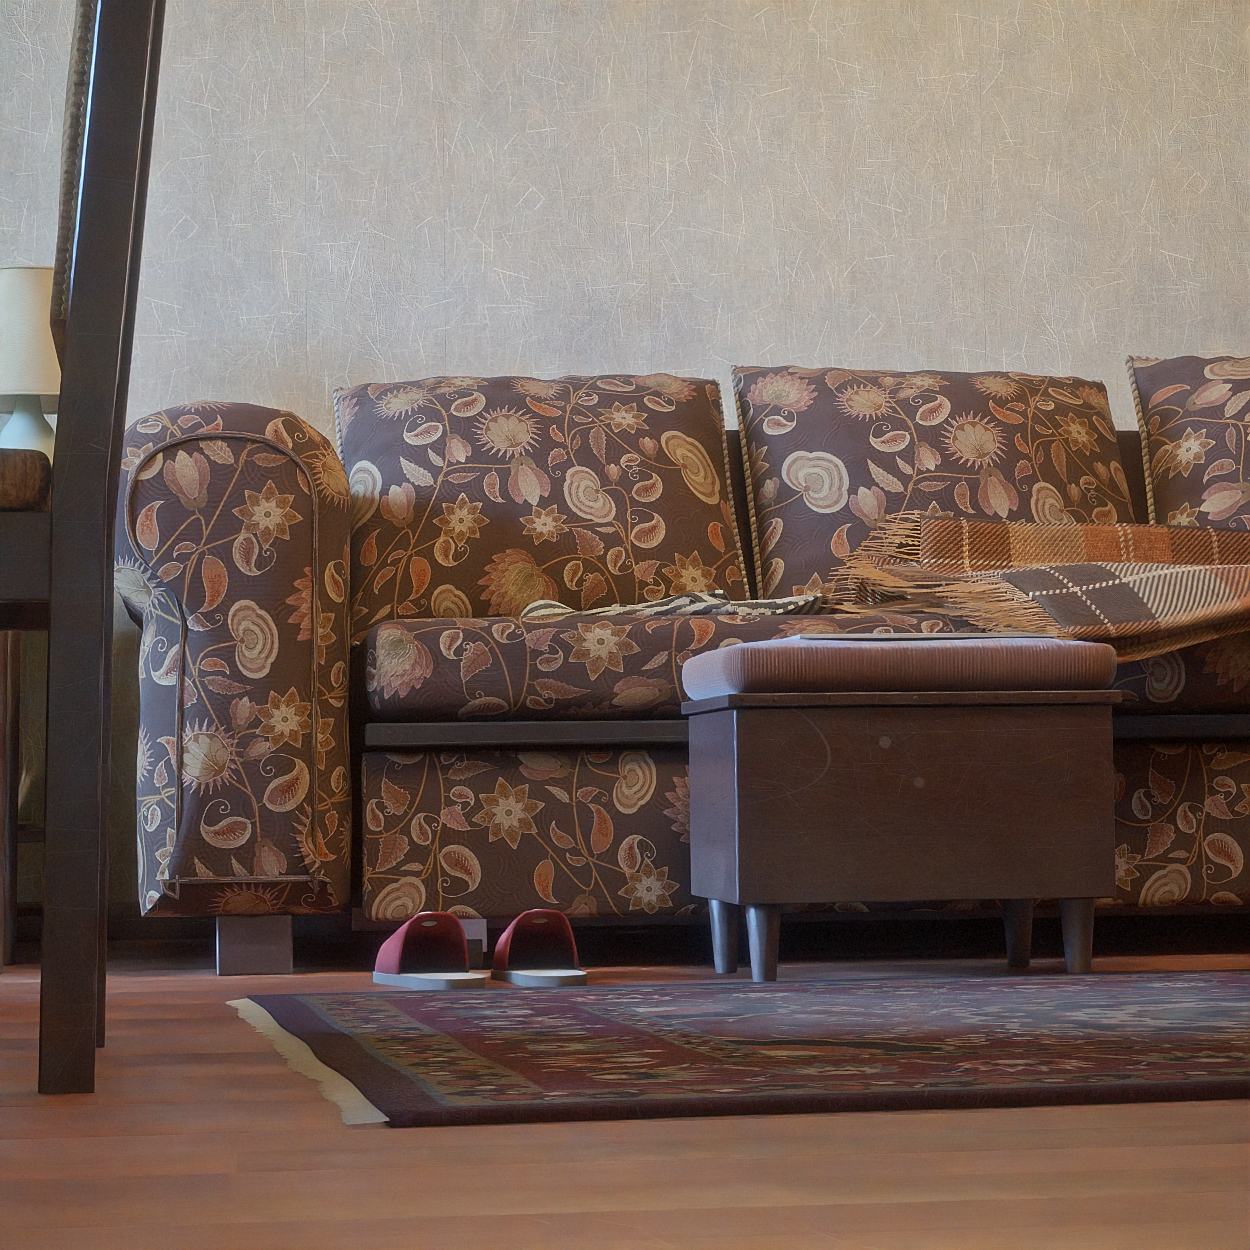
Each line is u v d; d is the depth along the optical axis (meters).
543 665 3.606
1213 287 4.801
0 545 2.219
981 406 4.320
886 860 3.263
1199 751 3.729
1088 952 3.311
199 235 4.603
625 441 4.249
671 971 3.562
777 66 4.732
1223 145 4.817
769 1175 1.684
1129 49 4.806
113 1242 1.465
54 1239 1.478
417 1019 2.754
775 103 4.728
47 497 2.261
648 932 4.528
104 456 2.227
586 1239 1.454
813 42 4.741
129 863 4.537
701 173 4.707
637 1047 2.426
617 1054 2.364
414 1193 1.629
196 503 3.565
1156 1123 1.914
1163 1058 2.268
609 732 3.618
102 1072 2.363
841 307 4.723
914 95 4.757
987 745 3.285
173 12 4.617
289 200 4.623
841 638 3.328
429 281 4.643
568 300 4.669
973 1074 2.163
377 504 4.199
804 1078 2.151
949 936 4.291
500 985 3.349
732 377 4.473
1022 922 3.554
